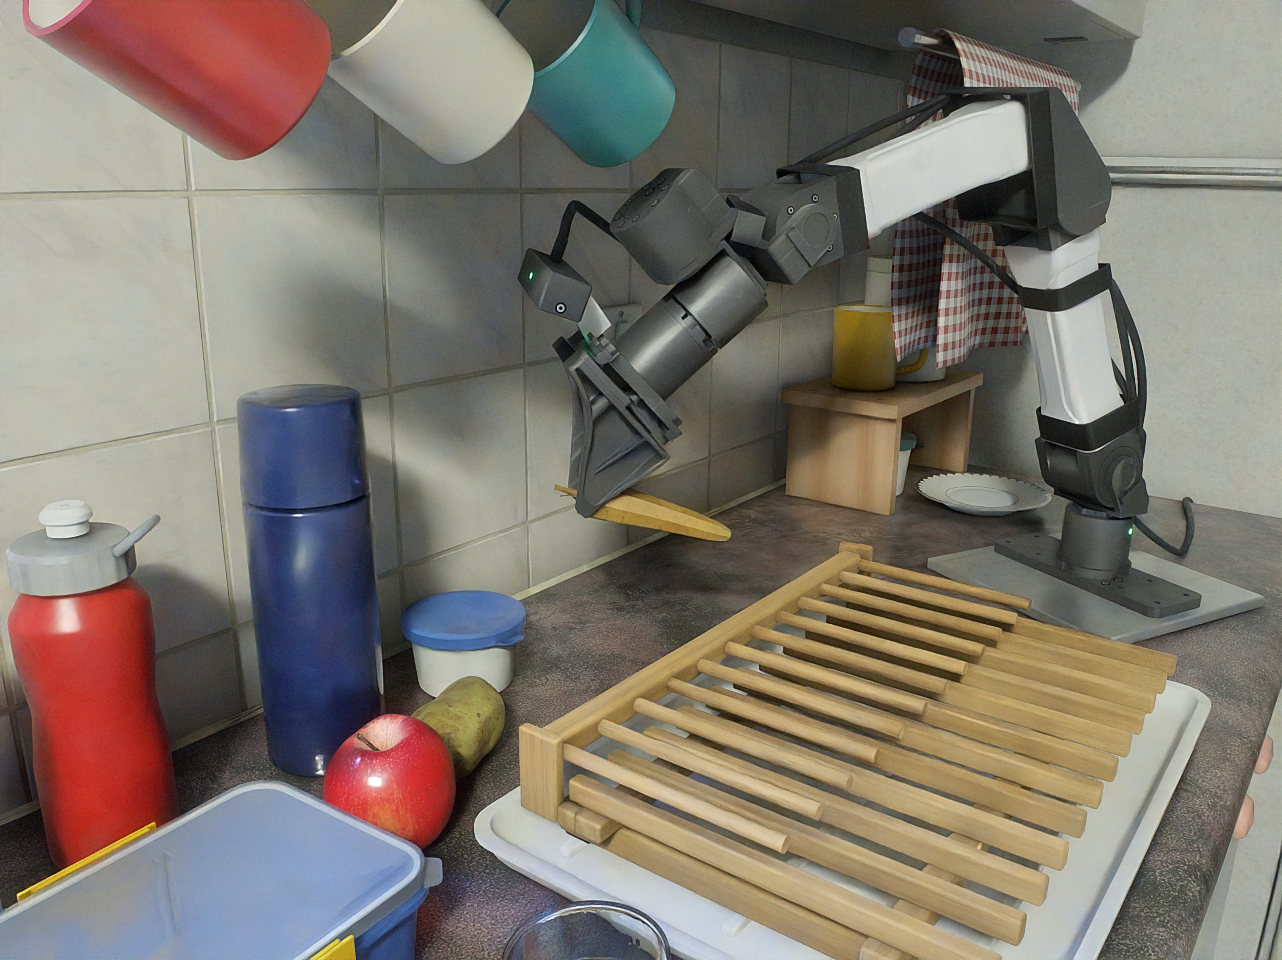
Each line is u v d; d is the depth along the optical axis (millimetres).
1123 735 624
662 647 874
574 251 954
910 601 841
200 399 683
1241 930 1428
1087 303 884
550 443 974
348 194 748
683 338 736
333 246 745
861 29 1197
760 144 1174
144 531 544
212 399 691
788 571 1047
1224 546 1131
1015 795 563
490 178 855
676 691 650
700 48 1053
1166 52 1259
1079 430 918
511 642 764
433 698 783
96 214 607
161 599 685
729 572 1043
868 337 1223
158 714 590
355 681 669
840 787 550
